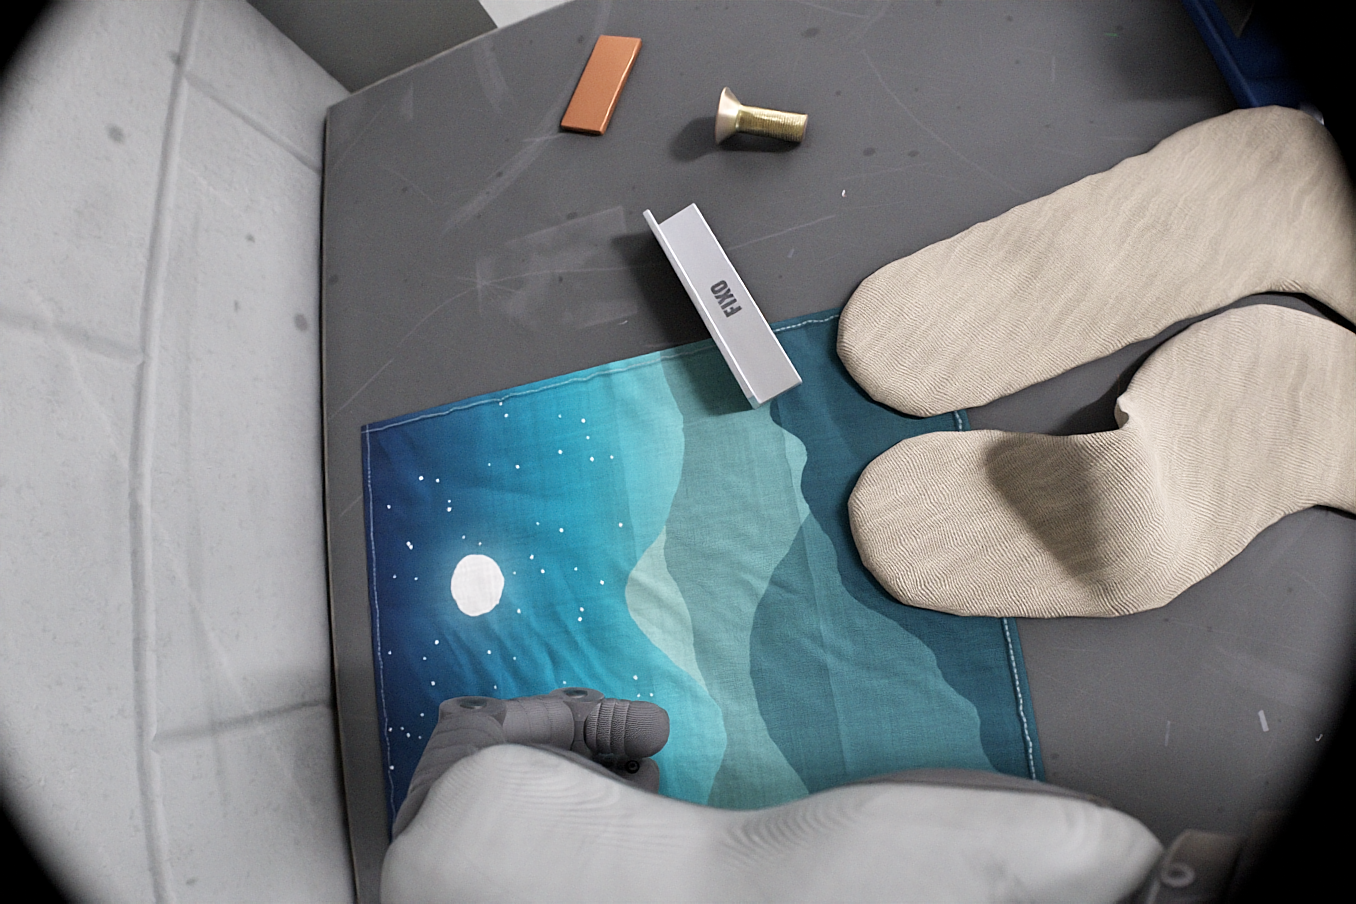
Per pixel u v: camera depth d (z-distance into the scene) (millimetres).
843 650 304
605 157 395
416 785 104
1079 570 269
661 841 77
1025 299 300
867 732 294
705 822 80
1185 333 277
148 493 311
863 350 318
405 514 392
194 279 362
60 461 270
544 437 372
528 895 76
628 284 374
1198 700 254
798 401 331
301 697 377
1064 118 315
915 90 342
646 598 337
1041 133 317
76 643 260
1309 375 253
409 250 430
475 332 401
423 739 362
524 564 362
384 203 445
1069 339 291
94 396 292
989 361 299
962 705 284
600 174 394
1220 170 279
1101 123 308
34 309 267
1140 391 275
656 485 346
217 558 344
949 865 61
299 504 410
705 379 348
